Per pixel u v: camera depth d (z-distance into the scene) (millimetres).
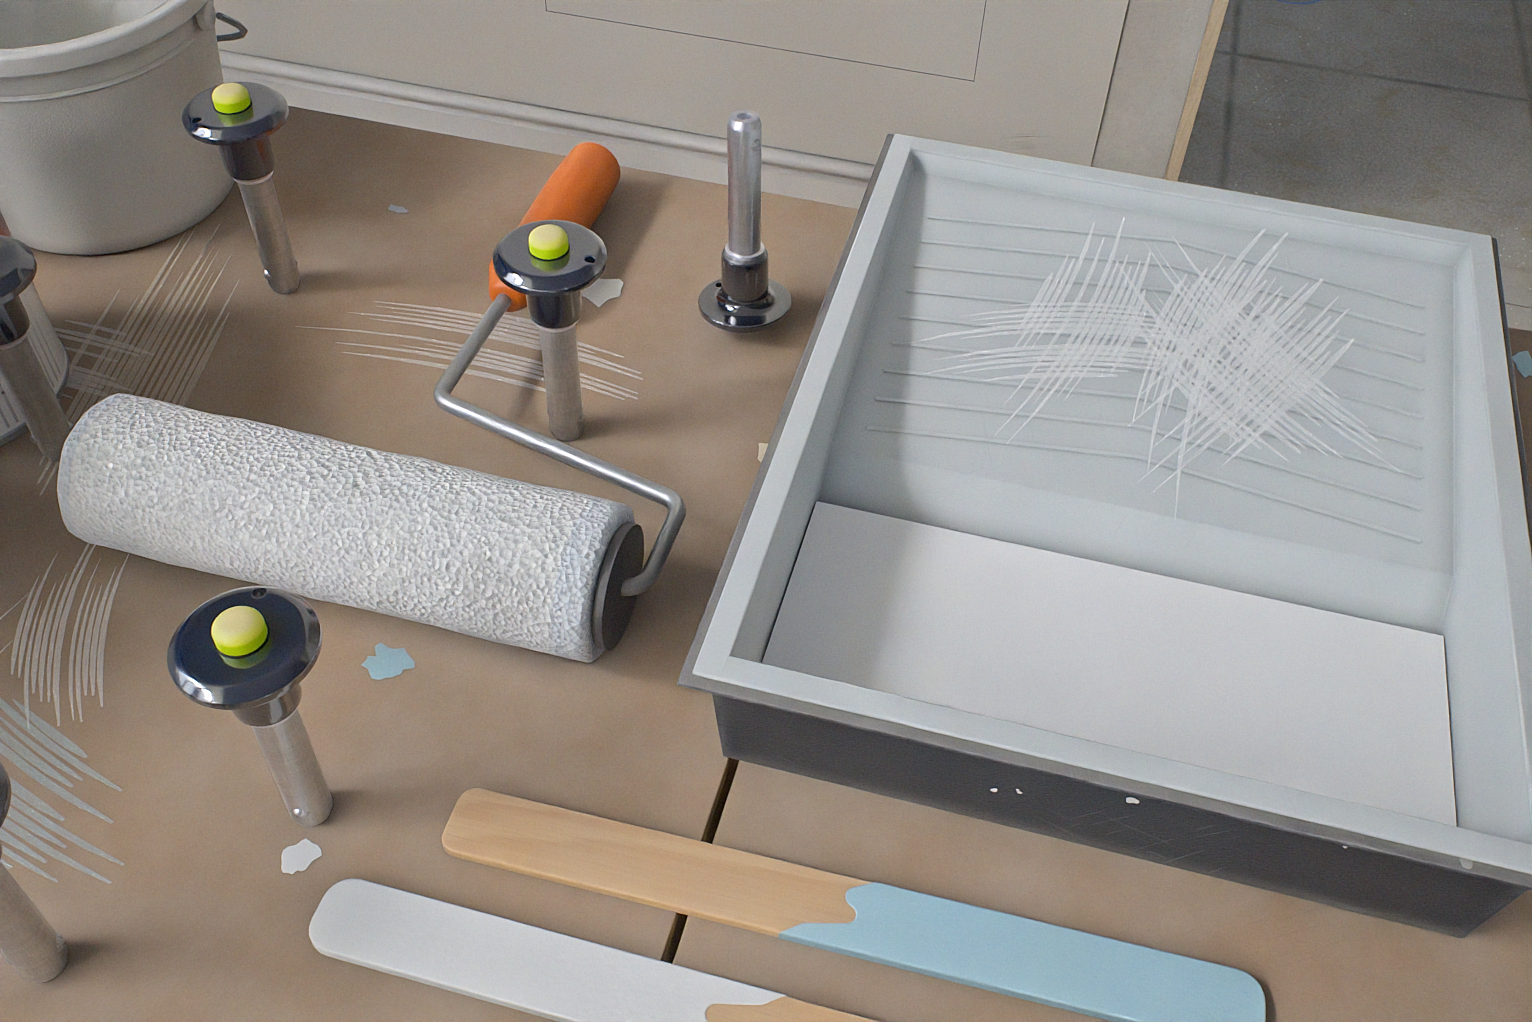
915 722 487
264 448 571
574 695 573
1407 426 632
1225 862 513
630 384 698
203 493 564
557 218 732
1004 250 695
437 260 760
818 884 514
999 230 703
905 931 502
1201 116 2343
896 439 631
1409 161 2271
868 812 540
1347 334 663
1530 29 2571
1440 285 679
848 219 795
